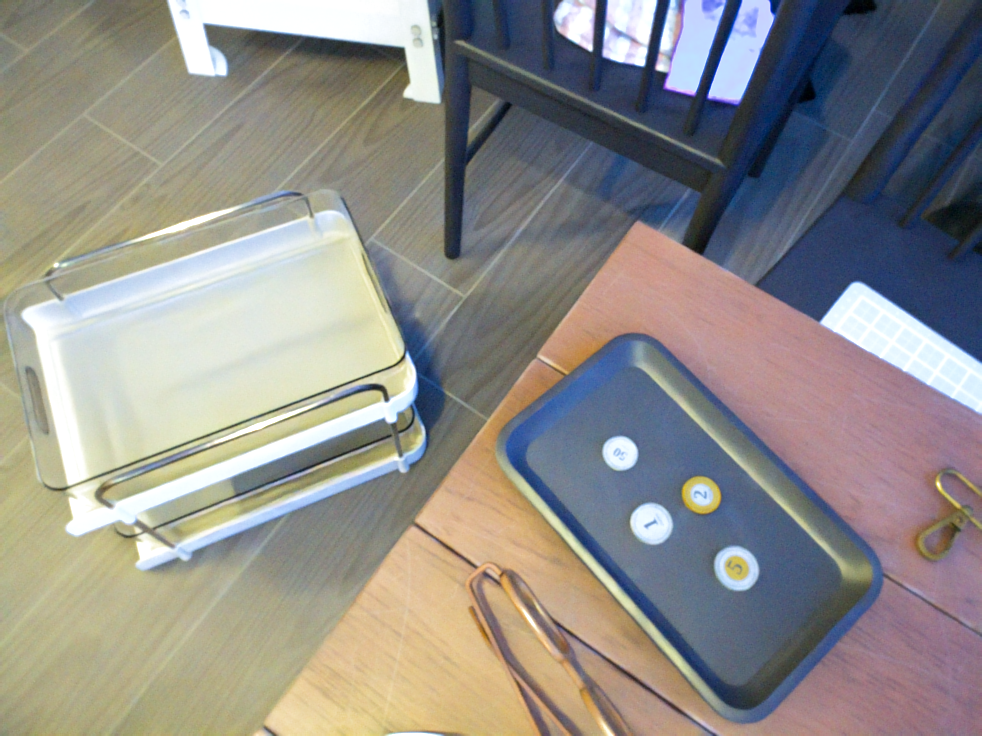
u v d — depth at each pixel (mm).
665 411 479
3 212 1405
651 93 971
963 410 489
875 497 464
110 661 1103
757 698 406
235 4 1407
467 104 1097
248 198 1435
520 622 428
